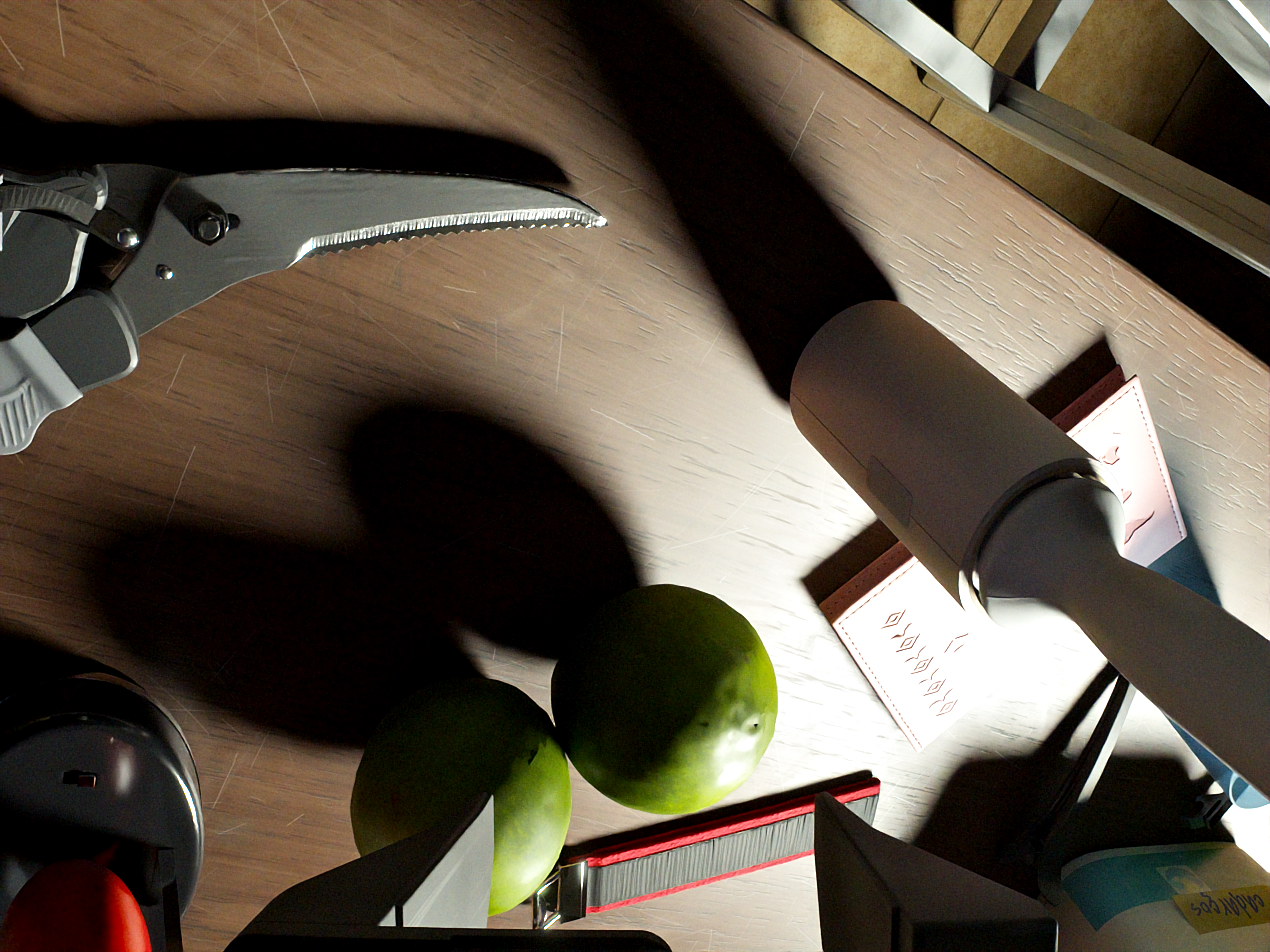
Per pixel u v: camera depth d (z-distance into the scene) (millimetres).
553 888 500
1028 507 319
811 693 496
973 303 426
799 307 401
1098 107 1368
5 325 300
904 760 541
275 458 362
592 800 482
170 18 292
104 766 364
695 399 405
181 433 347
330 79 313
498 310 364
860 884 198
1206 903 619
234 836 427
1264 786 249
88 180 290
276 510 370
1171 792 643
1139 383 460
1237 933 605
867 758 530
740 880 542
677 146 358
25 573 350
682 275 380
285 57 307
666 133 355
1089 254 434
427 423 374
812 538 454
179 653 383
